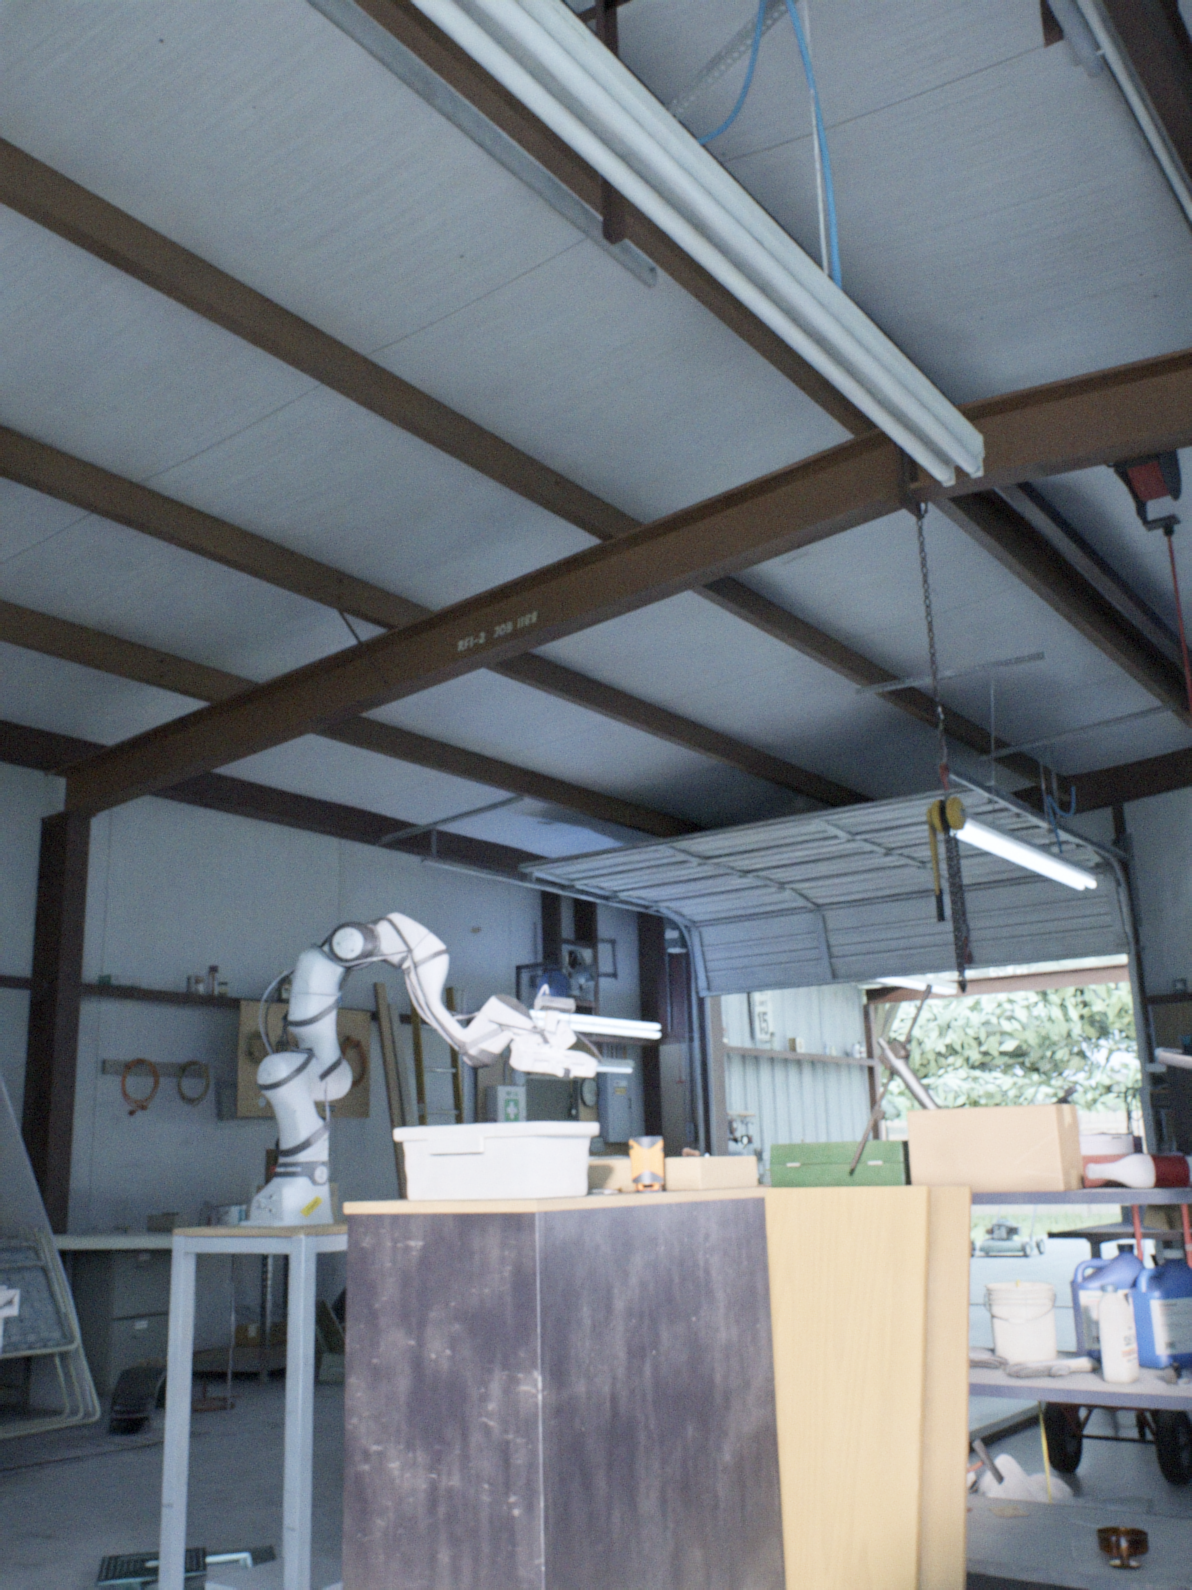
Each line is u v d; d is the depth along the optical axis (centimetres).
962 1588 327.3
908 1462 343.0
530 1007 1214.6
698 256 267.5
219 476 598.4
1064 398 548.8
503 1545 252.7
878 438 584.0
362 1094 1008.5
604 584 662.0
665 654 822.5
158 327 500.3
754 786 1093.3
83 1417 699.6
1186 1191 339.2
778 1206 391.9
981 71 404.3
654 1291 286.8
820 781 1091.1
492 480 622.2
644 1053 1334.2
